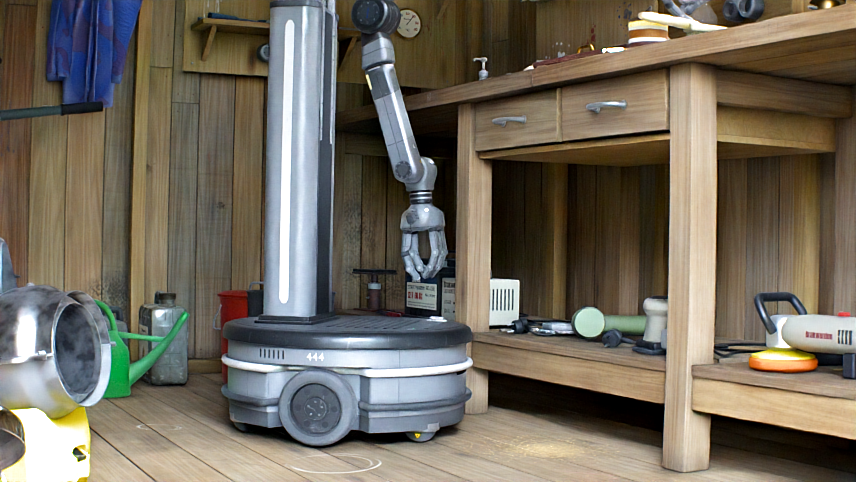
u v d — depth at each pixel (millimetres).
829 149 2637
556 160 3216
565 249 3911
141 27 3918
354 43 4136
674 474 2351
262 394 2670
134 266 3912
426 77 4368
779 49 2170
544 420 3094
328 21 2914
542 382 4028
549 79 2779
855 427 1959
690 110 2369
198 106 4067
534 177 4095
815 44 2094
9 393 1874
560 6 3850
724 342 2912
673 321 2407
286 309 2801
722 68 2444
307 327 2711
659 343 2571
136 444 2584
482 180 3209
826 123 2633
